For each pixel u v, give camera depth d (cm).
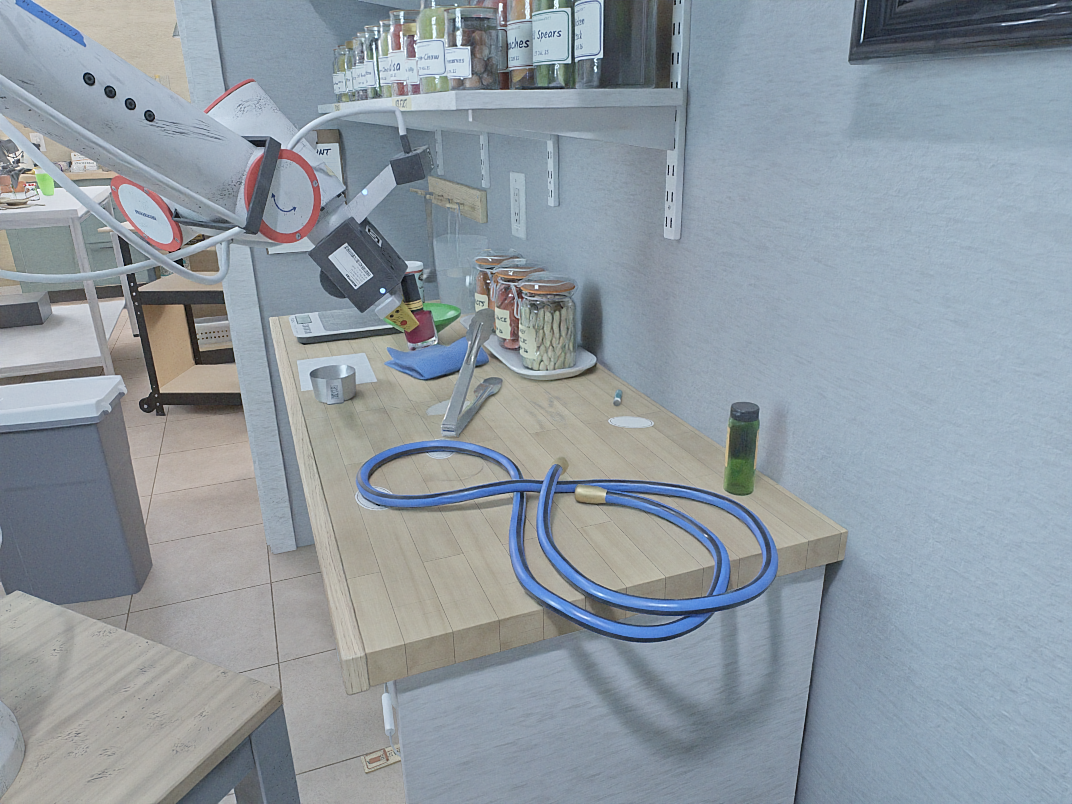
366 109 75.2
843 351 73.4
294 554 236.9
